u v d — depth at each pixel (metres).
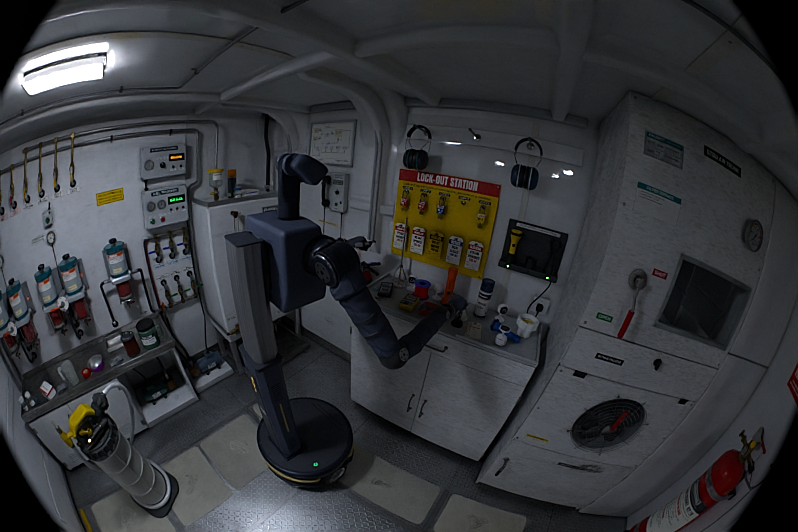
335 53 0.588
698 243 0.420
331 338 2.145
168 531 0.448
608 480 0.693
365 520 0.912
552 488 0.873
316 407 1.342
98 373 0.723
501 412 1.086
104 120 0.683
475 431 1.197
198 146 1.308
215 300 1.538
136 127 0.899
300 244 0.697
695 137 0.342
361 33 0.530
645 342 0.578
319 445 1.110
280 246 0.666
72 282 0.654
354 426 1.515
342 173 1.573
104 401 0.525
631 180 0.517
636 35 0.210
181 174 1.301
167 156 1.116
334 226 1.781
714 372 0.390
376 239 1.573
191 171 1.368
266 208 1.642
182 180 1.321
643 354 0.583
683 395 0.482
